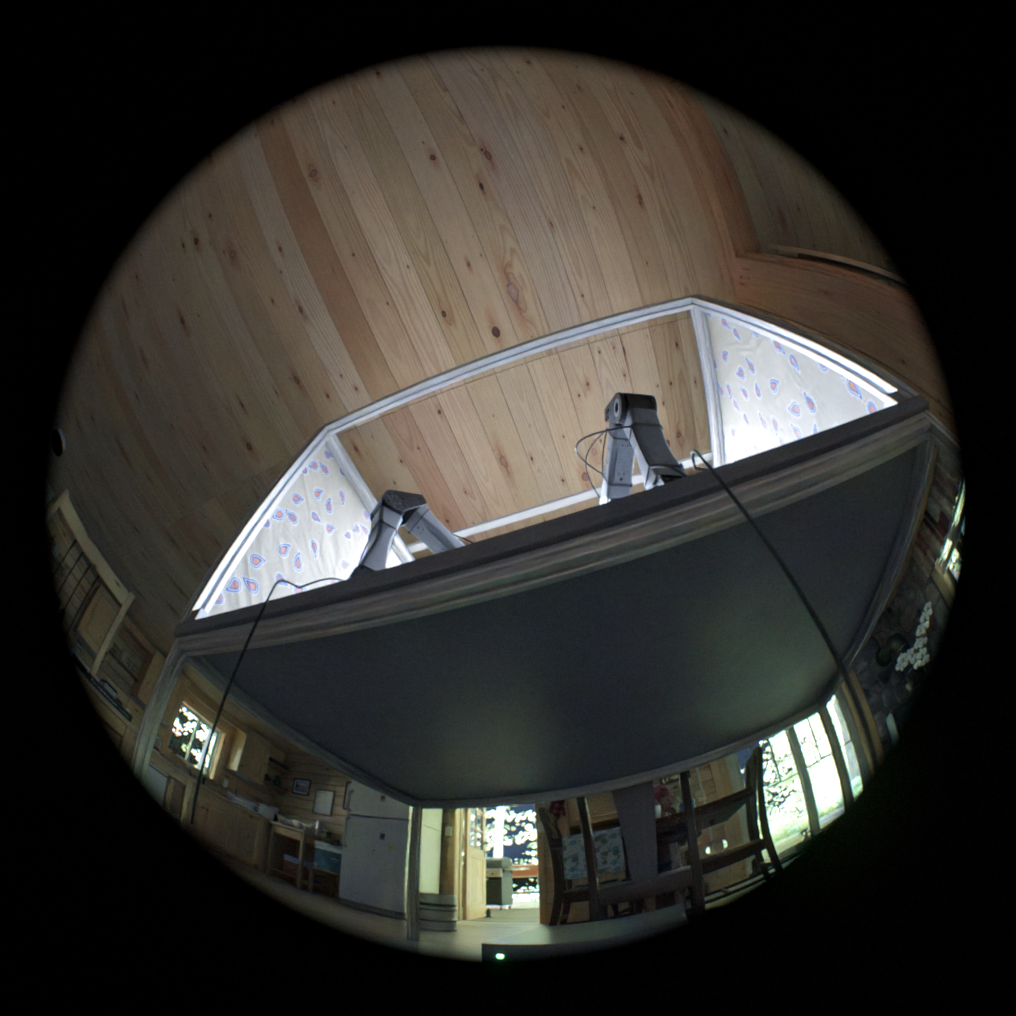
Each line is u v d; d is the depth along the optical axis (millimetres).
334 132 972
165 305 1301
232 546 803
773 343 809
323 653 568
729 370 1144
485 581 433
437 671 587
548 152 1108
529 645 549
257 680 643
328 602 498
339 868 2517
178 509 2015
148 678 2630
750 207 1154
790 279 913
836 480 364
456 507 2038
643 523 416
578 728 725
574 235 1321
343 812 3535
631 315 1166
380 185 1167
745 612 534
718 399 1323
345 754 848
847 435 365
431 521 954
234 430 1745
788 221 1150
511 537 462
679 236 1291
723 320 1037
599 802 2686
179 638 581
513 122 1021
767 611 538
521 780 935
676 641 562
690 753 909
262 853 2518
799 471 379
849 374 509
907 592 2567
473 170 1157
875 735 1996
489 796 1045
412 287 1434
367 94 861
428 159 1116
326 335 1523
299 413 1720
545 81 873
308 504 1213
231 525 2089
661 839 1233
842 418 622
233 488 1941
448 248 1349
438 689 620
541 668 585
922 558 2210
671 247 1324
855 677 2684
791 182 1003
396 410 1737
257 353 1534
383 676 600
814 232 1145
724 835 2197
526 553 446
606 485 896
